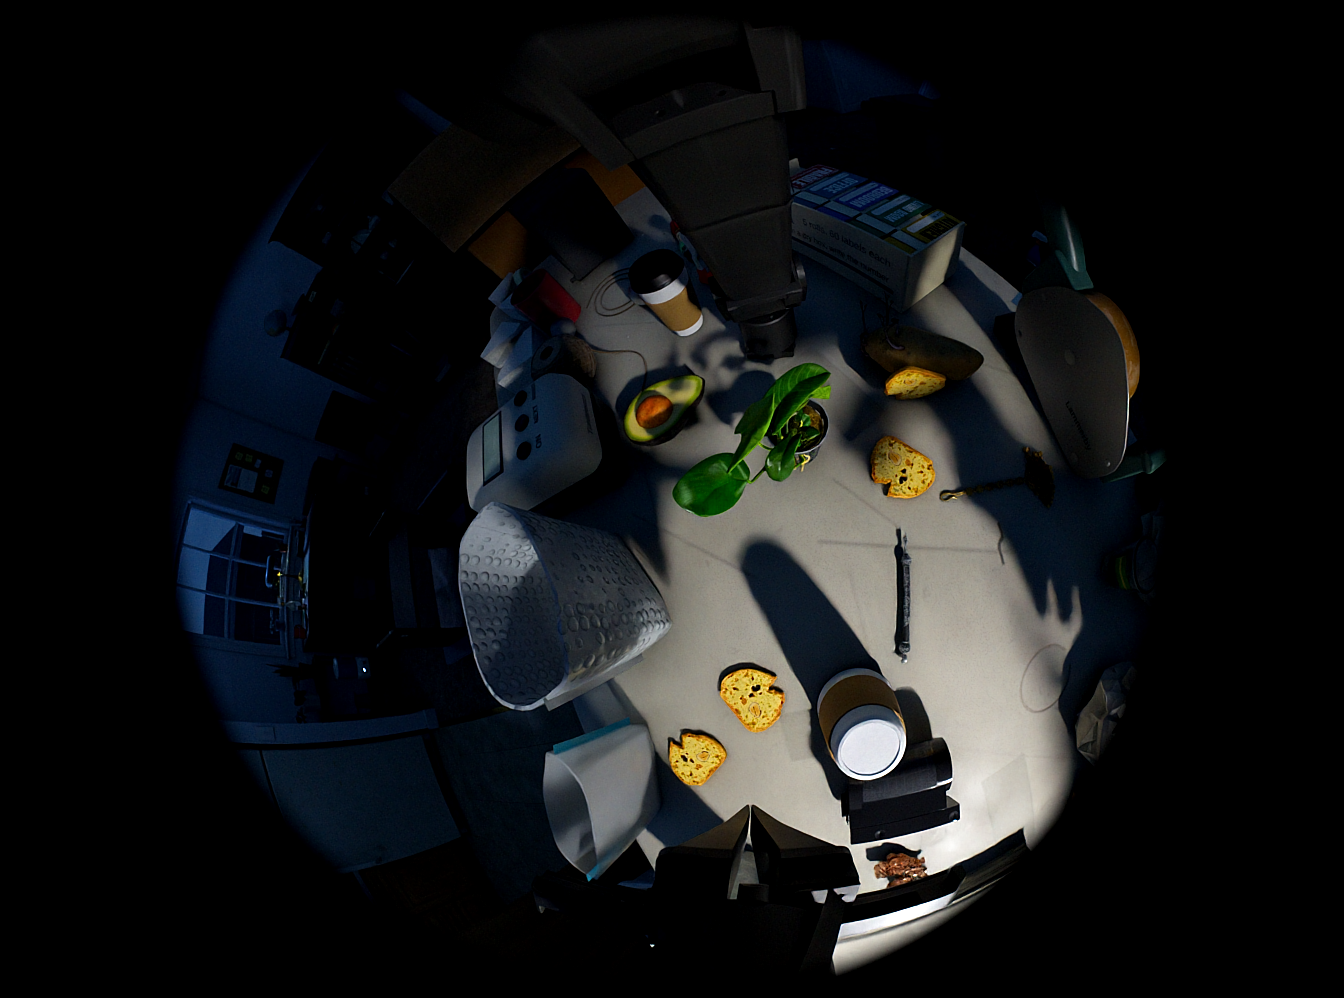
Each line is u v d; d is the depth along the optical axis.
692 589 0.316
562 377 0.331
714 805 0.248
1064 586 0.156
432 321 1.765
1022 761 0.129
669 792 0.269
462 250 1.469
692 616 0.309
